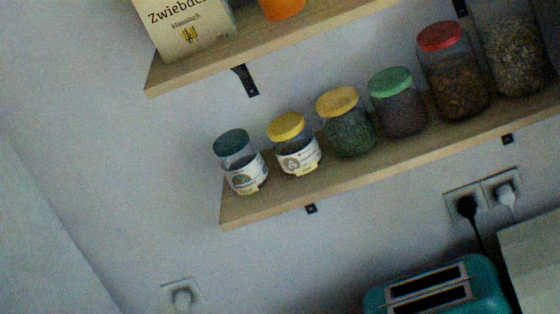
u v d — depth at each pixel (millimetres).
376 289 1605
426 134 1449
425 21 1522
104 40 1571
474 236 1704
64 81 1610
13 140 1670
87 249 1768
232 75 1585
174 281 1785
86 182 1699
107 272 1790
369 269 1750
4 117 1650
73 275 1639
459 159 1632
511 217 1643
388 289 1589
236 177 1505
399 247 1723
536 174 1638
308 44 1552
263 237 1729
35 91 1622
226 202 1533
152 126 1638
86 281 1679
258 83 1589
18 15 1560
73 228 1748
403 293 1596
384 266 1745
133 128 1642
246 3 1527
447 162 1636
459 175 1647
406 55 1550
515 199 1653
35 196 1624
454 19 1517
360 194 1675
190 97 1608
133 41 1568
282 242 1732
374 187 1667
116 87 1608
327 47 1552
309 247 1734
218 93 1601
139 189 1698
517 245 1558
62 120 1644
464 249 1719
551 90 1394
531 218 1681
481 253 1721
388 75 1463
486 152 1623
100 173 1688
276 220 1710
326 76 1575
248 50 1341
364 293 1777
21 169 1614
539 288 1452
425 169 1645
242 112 1615
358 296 1781
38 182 1706
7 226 1485
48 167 1690
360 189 1671
